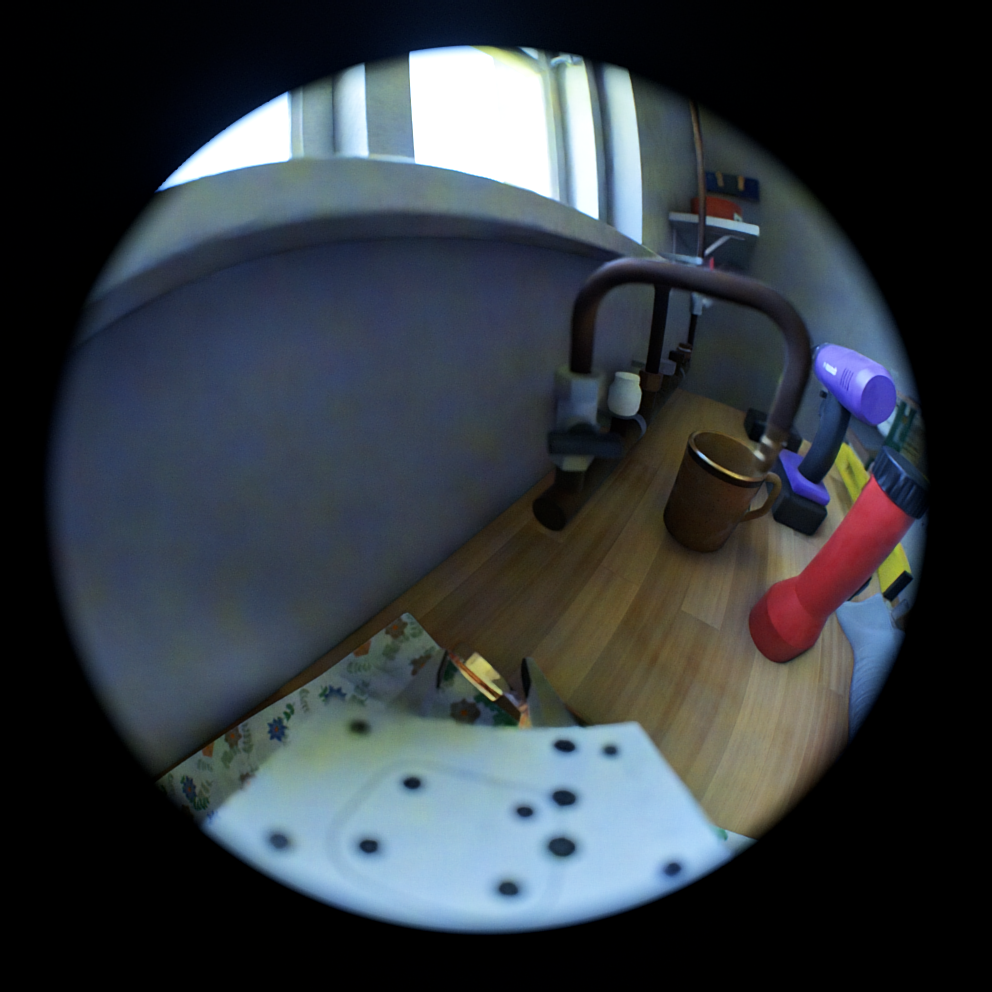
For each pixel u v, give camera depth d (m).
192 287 0.060
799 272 0.457
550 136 0.230
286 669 0.167
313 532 0.155
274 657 0.156
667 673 0.163
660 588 0.221
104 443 0.052
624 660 0.178
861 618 0.119
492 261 0.166
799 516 0.226
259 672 0.148
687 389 1.055
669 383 0.324
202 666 0.111
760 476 0.178
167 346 0.063
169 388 0.071
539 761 0.057
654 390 0.263
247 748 0.118
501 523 0.297
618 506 0.304
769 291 0.058
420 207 0.076
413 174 0.065
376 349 0.141
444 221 0.095
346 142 0.105
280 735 0.134
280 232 0.056
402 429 0.177
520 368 0.238
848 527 0.093
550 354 0.263
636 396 0.201
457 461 0.228
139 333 0.051
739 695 0.133
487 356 0.204
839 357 0.139
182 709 0.097
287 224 0.052
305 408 0.125
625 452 0.231
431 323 0.158
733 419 0.471
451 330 0.171
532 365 0.249
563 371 0.141
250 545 0.125
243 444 0.107
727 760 0.100
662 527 0.274
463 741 0.065
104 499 0.056
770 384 0.769
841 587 0.094
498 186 0.090
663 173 0.294
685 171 0.383
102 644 0.053
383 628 0.212
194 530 0.098
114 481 0.059
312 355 0.117
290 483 0.134
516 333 0.216
